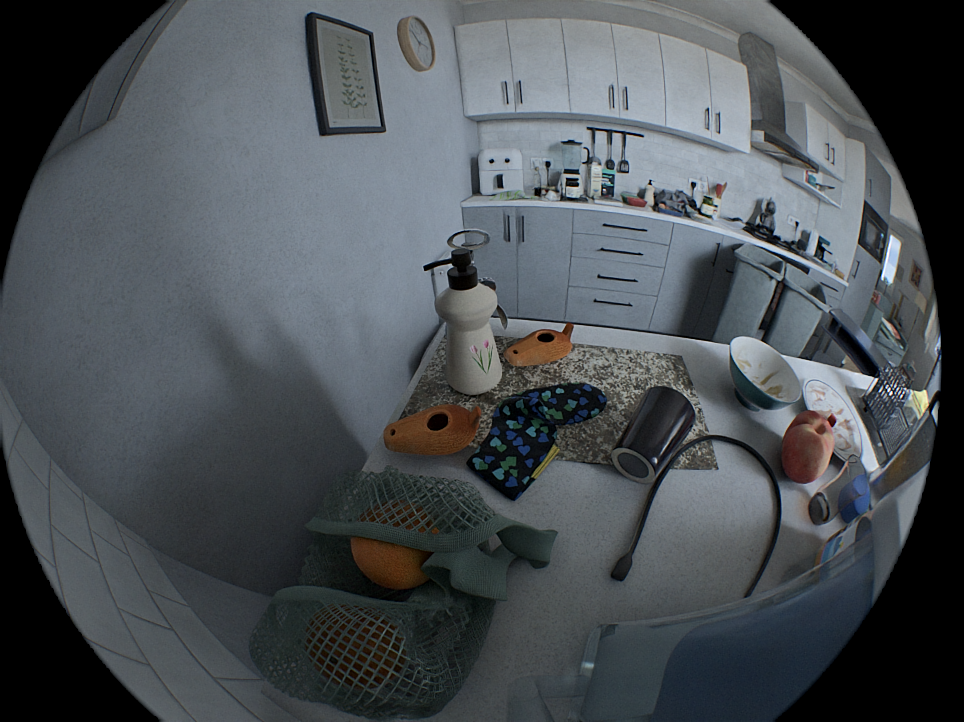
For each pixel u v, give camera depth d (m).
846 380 0.242
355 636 0.112
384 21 0.470
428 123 0.982
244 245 0.407
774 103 0.493
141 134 0.116
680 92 0.828
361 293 0.806
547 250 1.586
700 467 0.237
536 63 1.008
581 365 0.382
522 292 1.820
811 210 0.919
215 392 0.389
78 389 0.122
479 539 0.164
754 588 0.115
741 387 0.264
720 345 0.385
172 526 0.261
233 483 0.418
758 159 0.985
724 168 1.195
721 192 1.270
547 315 1.882
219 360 0.394
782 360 0.259
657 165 1.422
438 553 0.165
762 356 0.291
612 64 0.873
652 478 0.216
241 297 0.426
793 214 1.066
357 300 0.792
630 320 1.715
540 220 1.477
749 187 1.176
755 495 0.192
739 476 0.216
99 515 0.109
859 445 0.130
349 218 0.689
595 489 0.250
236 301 0.416
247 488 0.451
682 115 0.931
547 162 1.656
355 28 0.376
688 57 0.615
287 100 0.362
